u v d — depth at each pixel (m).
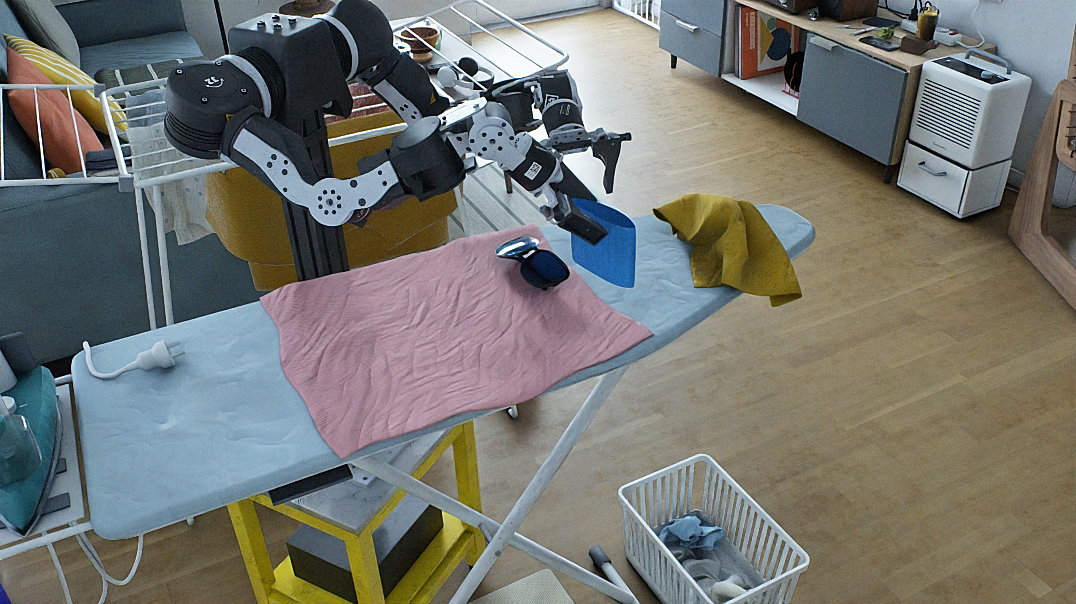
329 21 1.345
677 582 1.964
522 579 2.006
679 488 2.224
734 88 4.368
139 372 1.222
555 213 1.118
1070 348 2.634
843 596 1.948
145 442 1.106
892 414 2.422
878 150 3.432
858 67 3.406
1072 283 2.795
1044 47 3.214
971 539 2.065
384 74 1.424
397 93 1.445
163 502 1.023
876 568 2.007
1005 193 3.425
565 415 2.457
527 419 2.448
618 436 2.383
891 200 3.403
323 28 1.281
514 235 1.488
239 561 2.073
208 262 2.564
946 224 3.244
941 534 2.080
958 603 1.923
